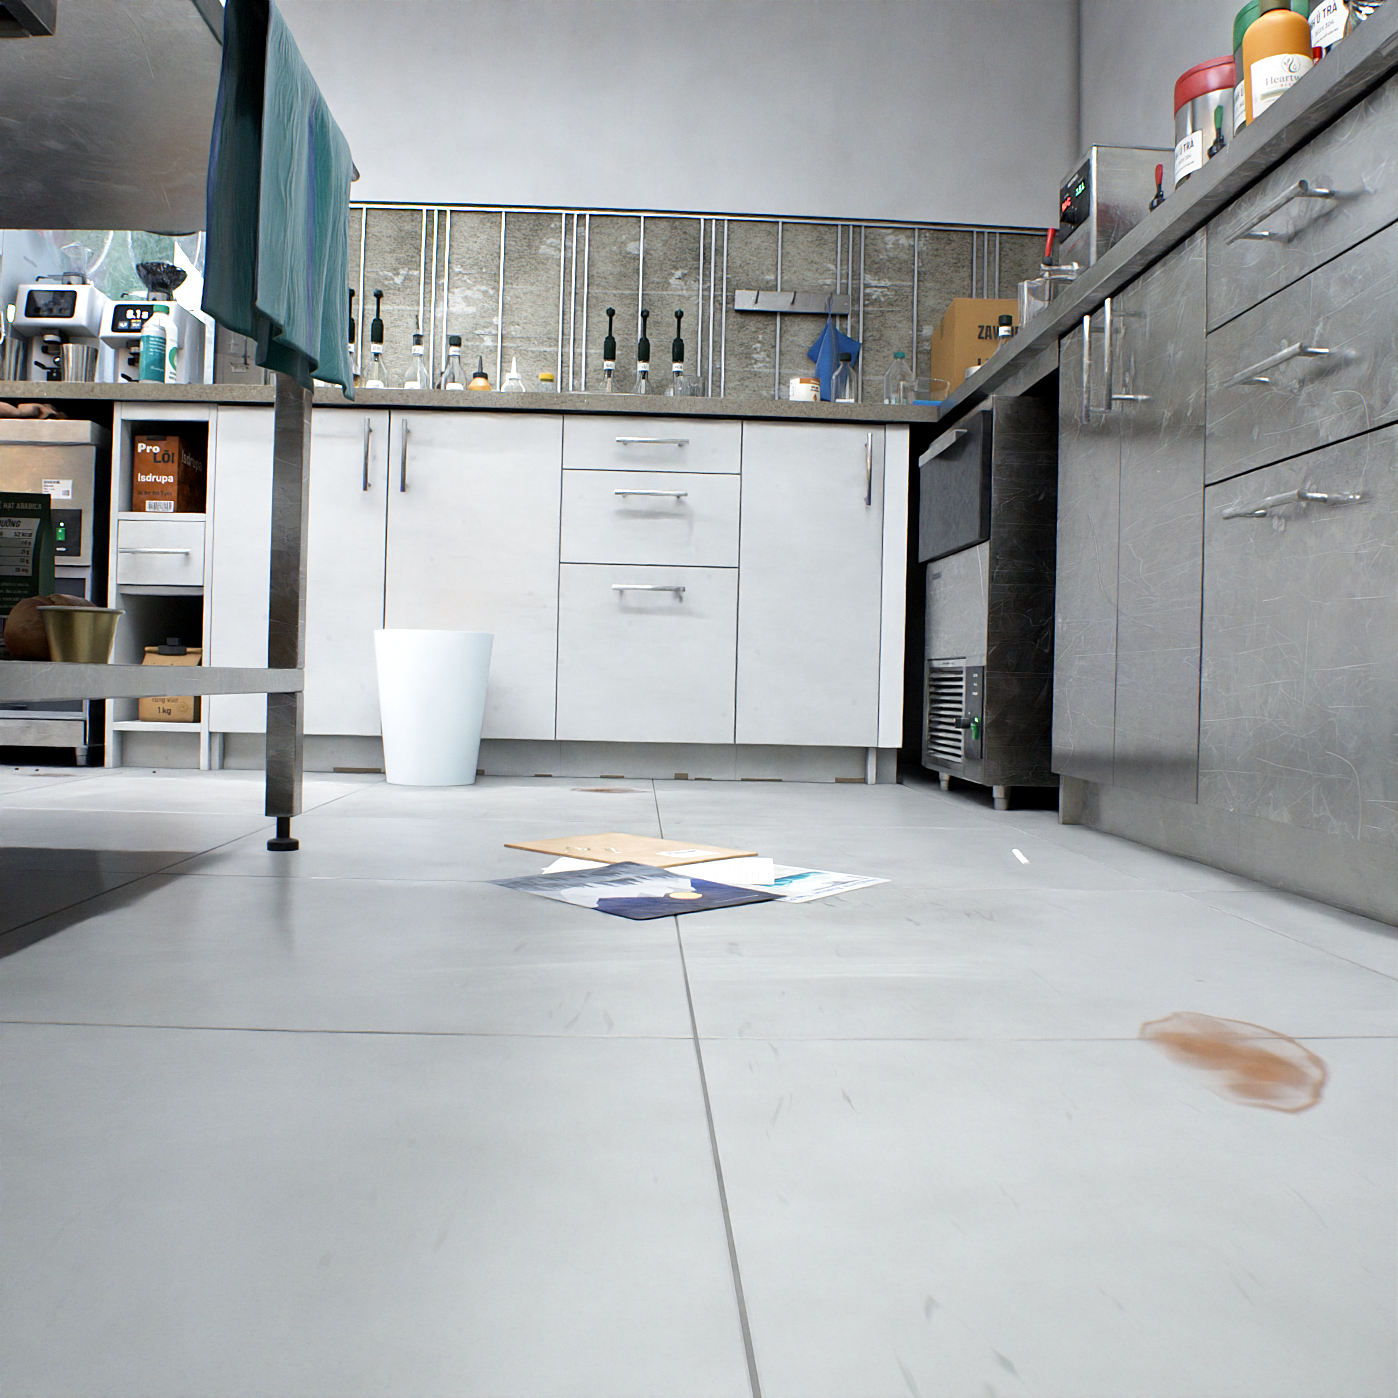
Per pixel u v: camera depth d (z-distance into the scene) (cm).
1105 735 186.6
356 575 279.4
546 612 281.3
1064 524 206.9
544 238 361.0
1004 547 229.8
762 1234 51.1
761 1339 42.7
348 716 279.5
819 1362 41.2
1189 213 153.0
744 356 363.7
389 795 233.6
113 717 277.6
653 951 105.1
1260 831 149.1
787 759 289.4
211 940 104.1
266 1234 49.6
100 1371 38.9
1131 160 259.7
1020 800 254.5
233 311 112.3
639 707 282.3
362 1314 43.5
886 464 284.3
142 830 173.1
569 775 287.3
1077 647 199.5
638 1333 42.9
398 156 358.2
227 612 278.2
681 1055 75.9
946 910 127.3
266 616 278.6
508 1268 47.5
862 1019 85.0
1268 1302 45.4
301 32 356.6
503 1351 41.4
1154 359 170.7
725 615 283.0
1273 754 136.3
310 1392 38.4
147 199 151.1
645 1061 74.5
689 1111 65.9
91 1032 76.4
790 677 283.7
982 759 230.7
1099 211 259.4
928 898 134.4
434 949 103.6
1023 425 229.7
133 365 324.2
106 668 99.5
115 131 131.4
